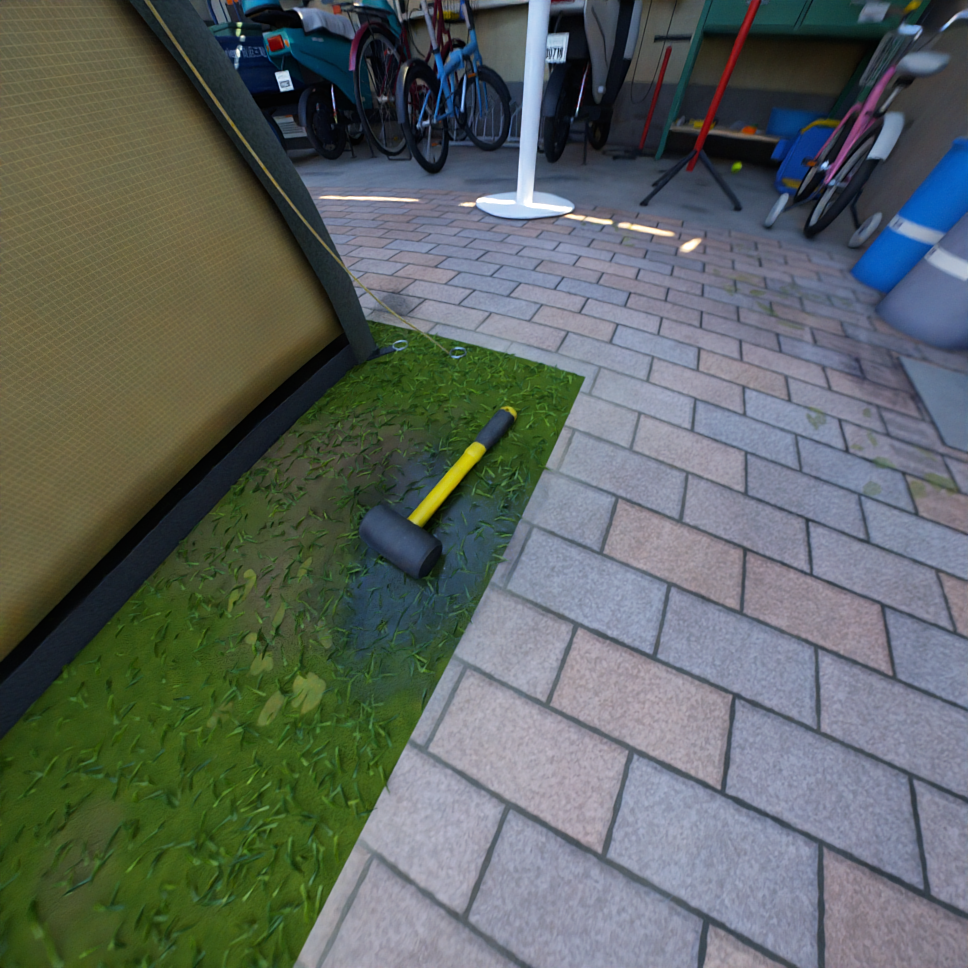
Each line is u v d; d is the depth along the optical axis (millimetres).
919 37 834
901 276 776
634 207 1262
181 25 225
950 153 631
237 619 361
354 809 260
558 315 714
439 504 415
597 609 360
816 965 191
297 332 469
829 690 295
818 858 225
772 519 413
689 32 1766
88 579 385
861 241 996
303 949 208
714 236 1061
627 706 303
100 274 252
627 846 241
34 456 252
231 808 258
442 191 1470
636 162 1952
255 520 438
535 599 370
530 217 1134
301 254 421
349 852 243
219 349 375
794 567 373
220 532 428
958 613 327
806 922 204
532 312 723
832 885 215
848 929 200
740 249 990
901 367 609
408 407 546
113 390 291
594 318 706
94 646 340
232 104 277
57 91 192
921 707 278
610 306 739
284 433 532
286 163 343
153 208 267
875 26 1212
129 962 199
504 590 378
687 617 349
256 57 1760
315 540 419
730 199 1266
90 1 188
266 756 284
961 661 298
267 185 336
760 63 1734
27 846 235
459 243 1005
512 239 1015
